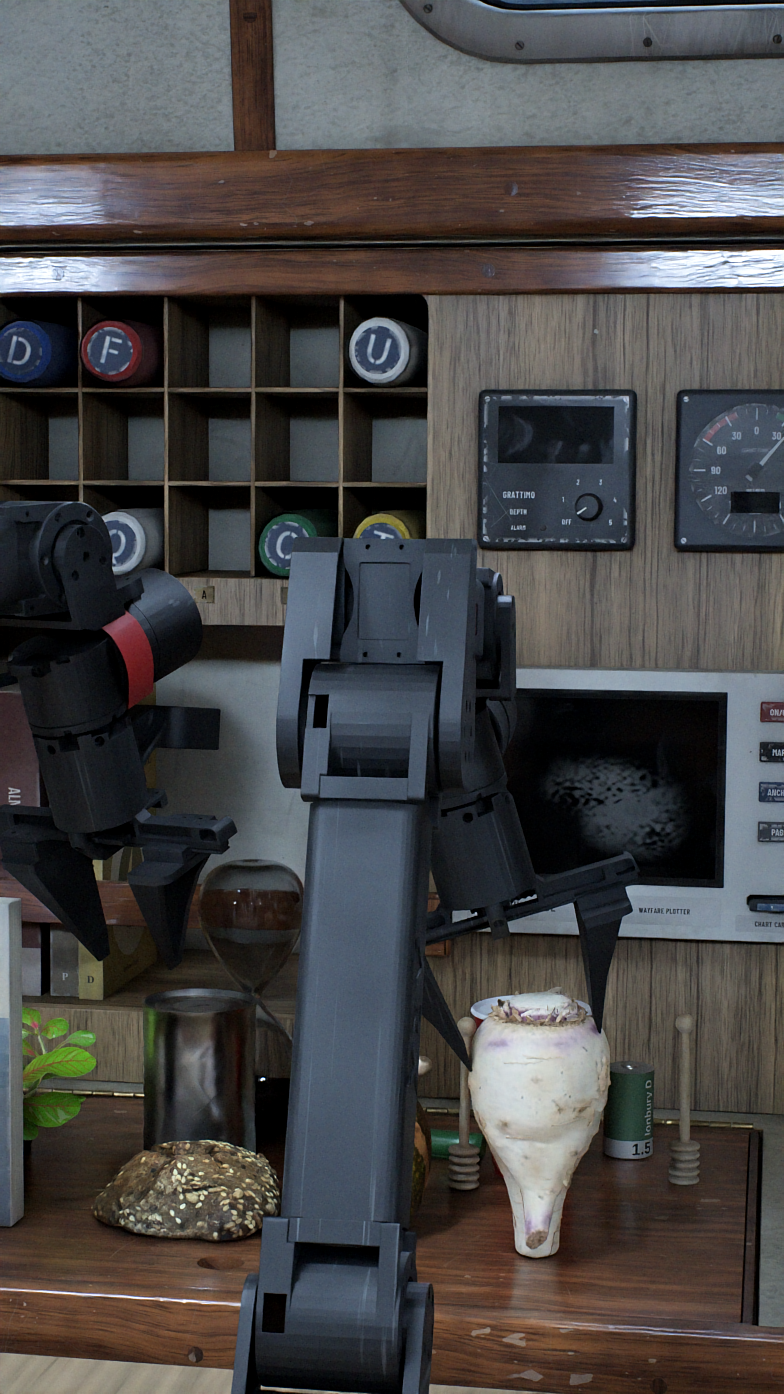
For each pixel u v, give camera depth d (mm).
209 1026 1563
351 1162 1040
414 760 1079
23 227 1724
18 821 1448
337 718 1090
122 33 1704
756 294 1689
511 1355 1264
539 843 1724
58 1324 1305
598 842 1717
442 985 1774
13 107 1730
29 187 1720
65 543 1318
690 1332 1249
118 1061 1822
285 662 1105
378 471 1892
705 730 1696
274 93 1696
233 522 1916
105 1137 1672
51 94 1723
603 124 1664
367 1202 1034
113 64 1710
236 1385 1023
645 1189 1557
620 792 1710
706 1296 1353
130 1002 1847
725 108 1648
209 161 1696
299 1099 1051
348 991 1061
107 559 1345
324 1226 1030
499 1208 1514
